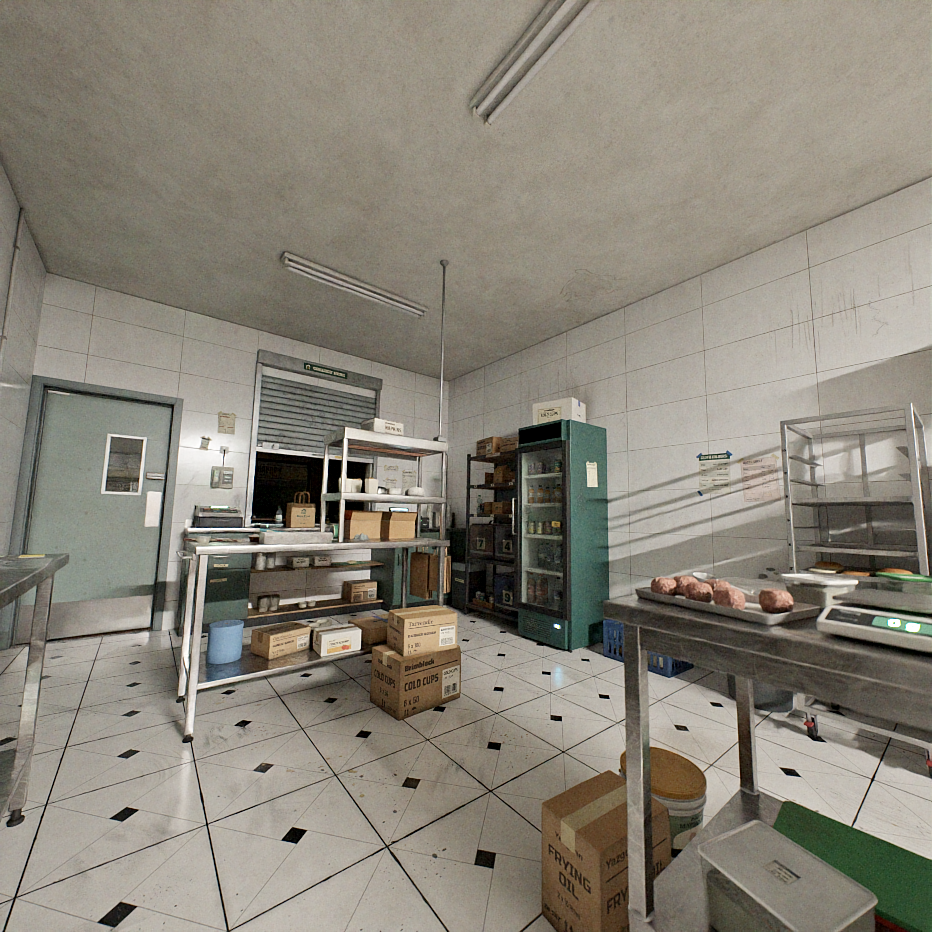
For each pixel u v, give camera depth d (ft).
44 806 4.773
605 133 6.680
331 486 30.267
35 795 4.952
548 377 14.276
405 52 5.569
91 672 8.717
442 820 4.677
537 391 14.636
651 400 11.239
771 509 8.886
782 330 8.990
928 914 2.742
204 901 3.649
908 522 7.279
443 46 5.489
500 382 16.257
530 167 7.356
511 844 4.353
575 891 3.316
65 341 11.070
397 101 6.230
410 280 10.967
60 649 10.102
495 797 5.079
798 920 2.331
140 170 7.589
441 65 5.720
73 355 11.149
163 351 12.410
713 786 5.373
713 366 10.051
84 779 5.263
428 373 18.100
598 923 3.120
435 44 5.467
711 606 2.700
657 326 11.274
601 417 12.453
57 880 3.826
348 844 4.311
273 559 13.399
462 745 6.218
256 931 3.397
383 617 9.461
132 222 8.966
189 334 12.859
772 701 7.501
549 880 3.549
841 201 7.991
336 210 8.492
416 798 5.033
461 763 5.764
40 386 10.682
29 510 10.606
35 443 10.569
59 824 4.505
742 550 9.253
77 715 6.891
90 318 11.421
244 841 4.323
